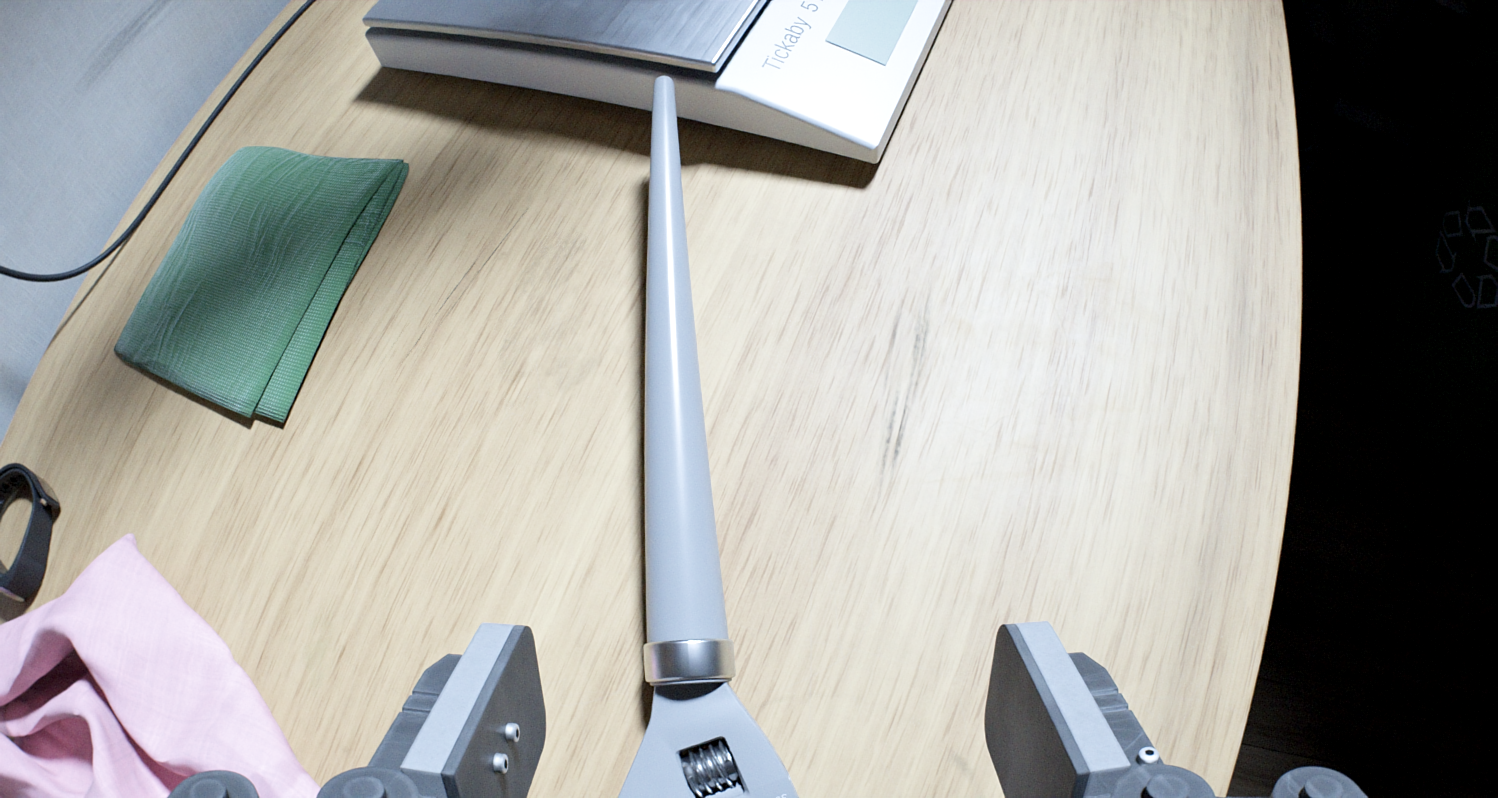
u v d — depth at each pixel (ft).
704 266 0.992
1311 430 3.607
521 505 0.880
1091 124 1.037
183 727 0.727
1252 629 0.728
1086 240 0.955
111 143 1.182
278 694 0.800
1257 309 0.889
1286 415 0.825
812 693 0.762
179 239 1.138
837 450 0.871
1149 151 1.009
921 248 0.972
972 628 0.773
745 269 0.983
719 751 0.704
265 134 1.239
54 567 0.901
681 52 0.983
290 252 1.072
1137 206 0.970
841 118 0.990
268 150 1.168
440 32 1.102
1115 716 0.311
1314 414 3.641
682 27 1.006
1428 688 2.905
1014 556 0.800
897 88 1.021
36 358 1.127
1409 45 4.241
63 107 1.038
